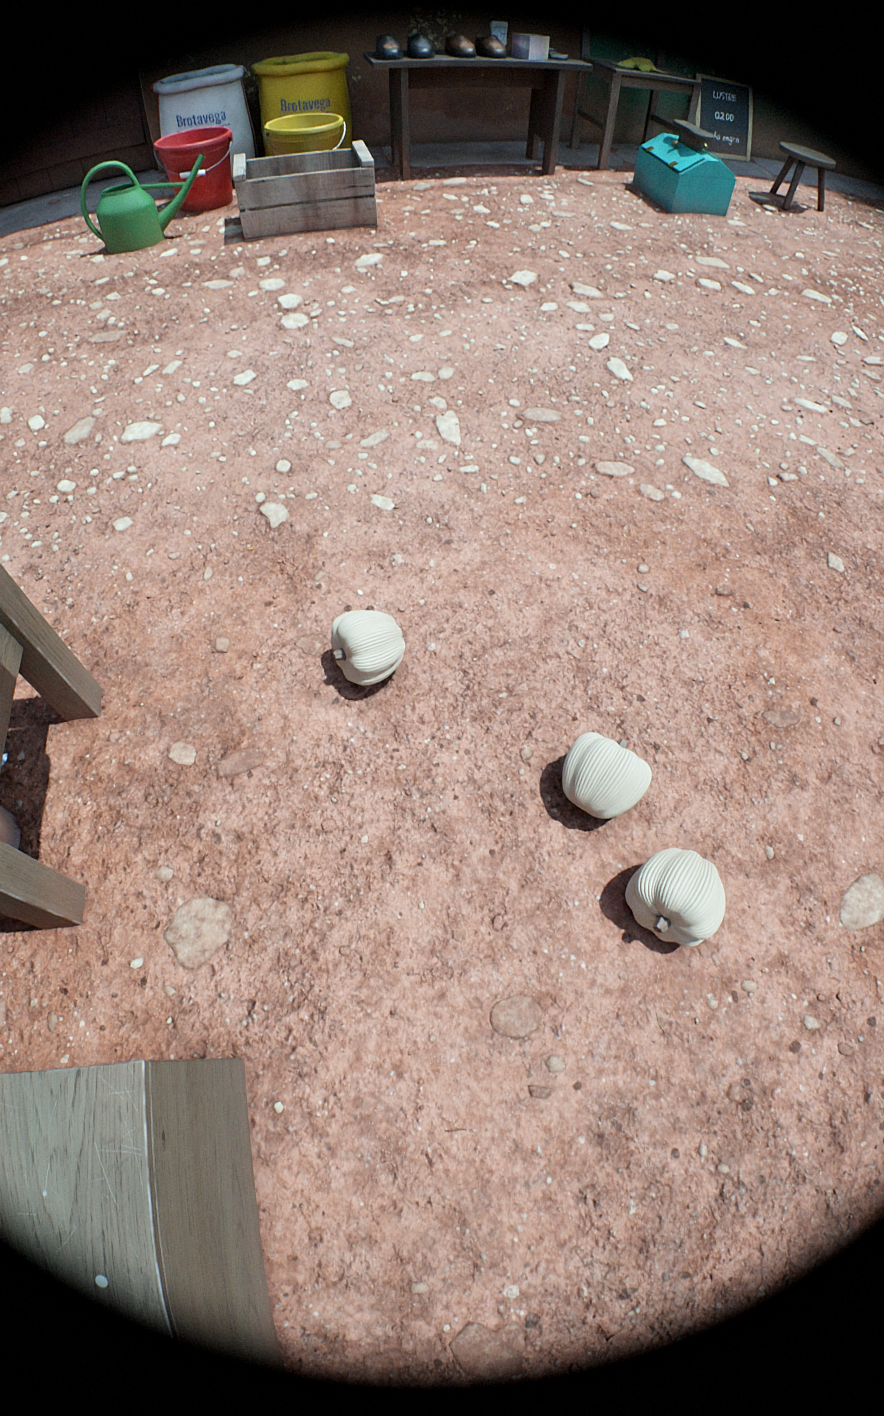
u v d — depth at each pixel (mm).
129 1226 379
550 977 750
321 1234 601
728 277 1793
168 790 881
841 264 1934
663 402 1394
